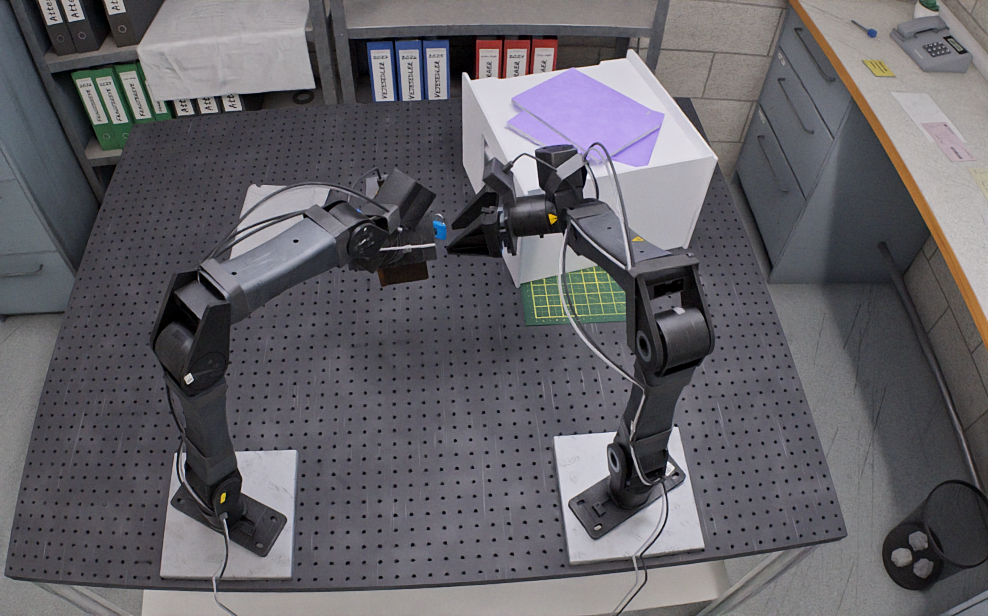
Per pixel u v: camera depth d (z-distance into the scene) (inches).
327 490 43.25
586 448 44.90
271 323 50.48
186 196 57.93
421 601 60.65
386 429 45.94
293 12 70.14
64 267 78.89
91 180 80.86
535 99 51.06
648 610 69.29
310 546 41.05
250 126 63.51
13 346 84.59
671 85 92.39
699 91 93.33
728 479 44.57
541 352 49.88
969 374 80.42
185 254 54.09
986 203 56.40
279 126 63.53
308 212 33.78
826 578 71.14
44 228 73.02
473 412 46.92
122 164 60.38
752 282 54.40
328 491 43.22
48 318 87.58
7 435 76.79
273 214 56.26
